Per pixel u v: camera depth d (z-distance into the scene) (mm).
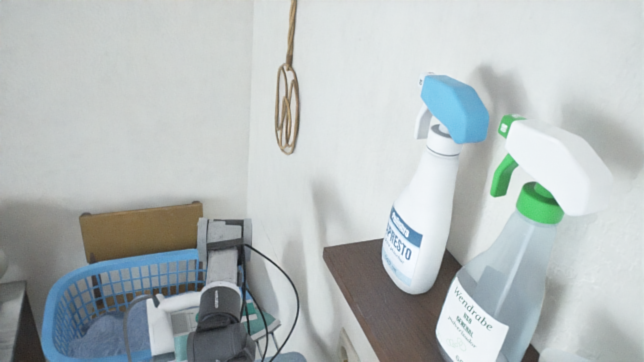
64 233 1585
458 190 599
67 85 1355
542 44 457
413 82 670
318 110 1019
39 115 1369
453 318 446
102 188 1552
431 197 487
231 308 665
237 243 774
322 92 988
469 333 427
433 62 622
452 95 439
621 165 394
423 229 501
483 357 420
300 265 1243
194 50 1432
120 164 1532
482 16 529
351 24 833
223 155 1649
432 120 636
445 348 464
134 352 1254
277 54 1254
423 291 547
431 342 490
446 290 559
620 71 387
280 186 1347
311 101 1053
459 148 468
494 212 541
